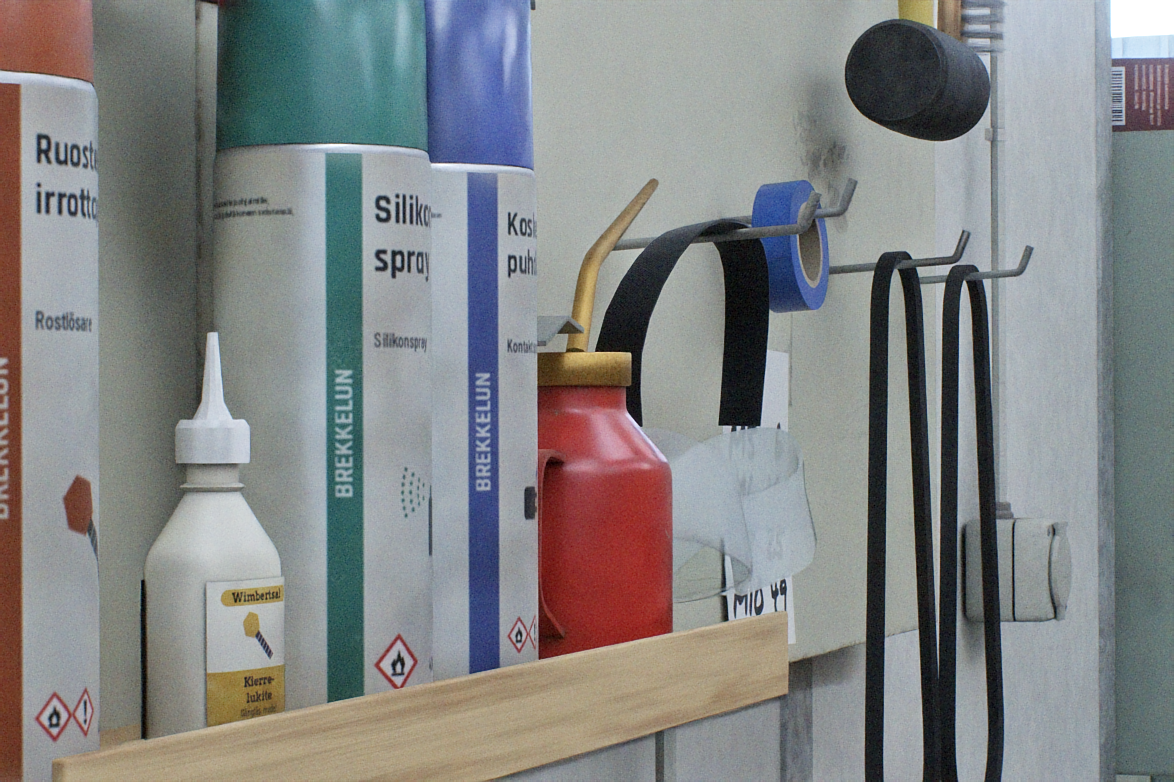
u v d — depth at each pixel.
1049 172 2.332
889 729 1.884
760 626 1.111
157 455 0.919
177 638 0.777
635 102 1.320
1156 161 2.537
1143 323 2.541
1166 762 2.531
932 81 1.525
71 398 0.699
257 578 0.789
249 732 0.731
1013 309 2.213
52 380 0.694
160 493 0.921
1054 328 2.345
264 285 0.872
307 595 0.868
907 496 1.745
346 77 0.871
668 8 1.361
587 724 0.944
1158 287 2.536
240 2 0.880
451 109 0.939
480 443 0.940
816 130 1.578
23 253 0.688
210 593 0.775
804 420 1.554
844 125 1.628
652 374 1.338
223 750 0.718
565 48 1.241
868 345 1.669
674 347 1.366
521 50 0.957
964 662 2.066
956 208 2.054
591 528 1.050
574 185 1.250
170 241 0.928
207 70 0.951
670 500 1.077
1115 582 2.548
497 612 0.943
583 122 1.260
